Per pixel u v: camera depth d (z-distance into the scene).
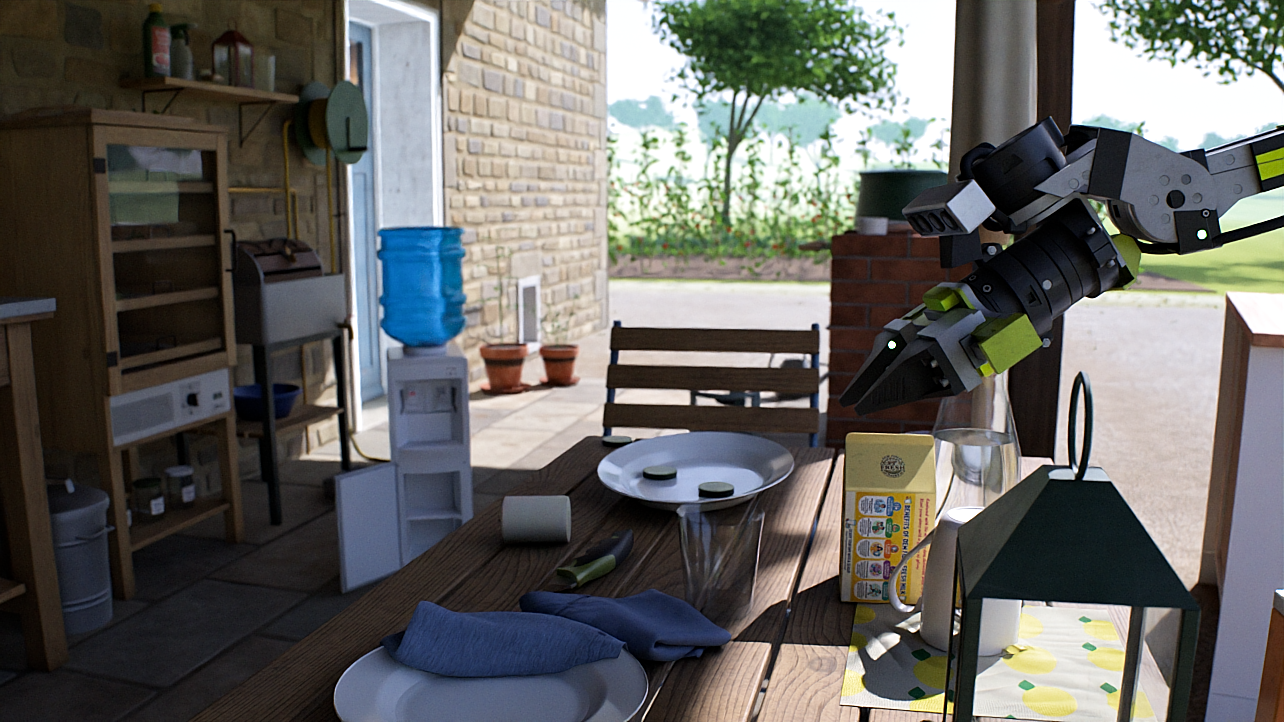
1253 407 1.907
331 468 4.274
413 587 0.970
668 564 1.037
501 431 4.987
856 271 3.102
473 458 4.460
